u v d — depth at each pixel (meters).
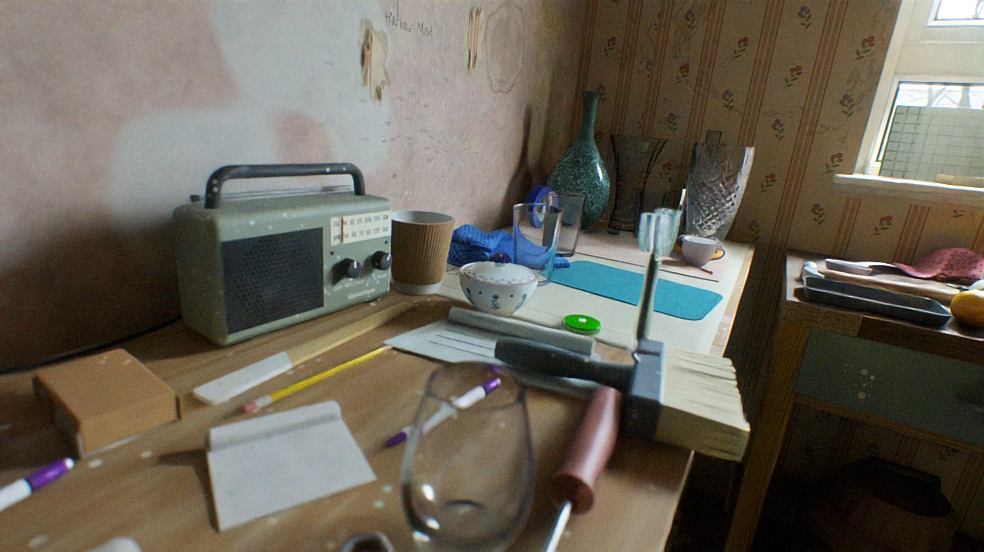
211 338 0.514
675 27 1.344
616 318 0.704
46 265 0.479
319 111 0.718
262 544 0.294
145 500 0.319
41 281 0.478
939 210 1.142
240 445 0.372
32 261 0.469
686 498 1.515
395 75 0.836
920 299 0.862
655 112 1.414
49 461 0.345
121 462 0.350
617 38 1.425
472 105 1.053
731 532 1.023
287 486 0.338
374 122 0.817
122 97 0.504
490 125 1.133
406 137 0.893
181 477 0.341
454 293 0.751
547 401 0.475
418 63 0.879
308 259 0.573
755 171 1.317
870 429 1.301
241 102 0.614
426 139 0.944
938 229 1.150
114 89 0.497
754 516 0.992
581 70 1.496
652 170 1.450
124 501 0.317
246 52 0.606
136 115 0.518
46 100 0.453
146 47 0.513
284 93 0.663
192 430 0.391
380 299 0.703
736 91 1.302
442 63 0.937
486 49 1.054
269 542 0.296
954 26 1.223
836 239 1.255
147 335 0.540
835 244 1.259
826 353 0.867
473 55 1.016
